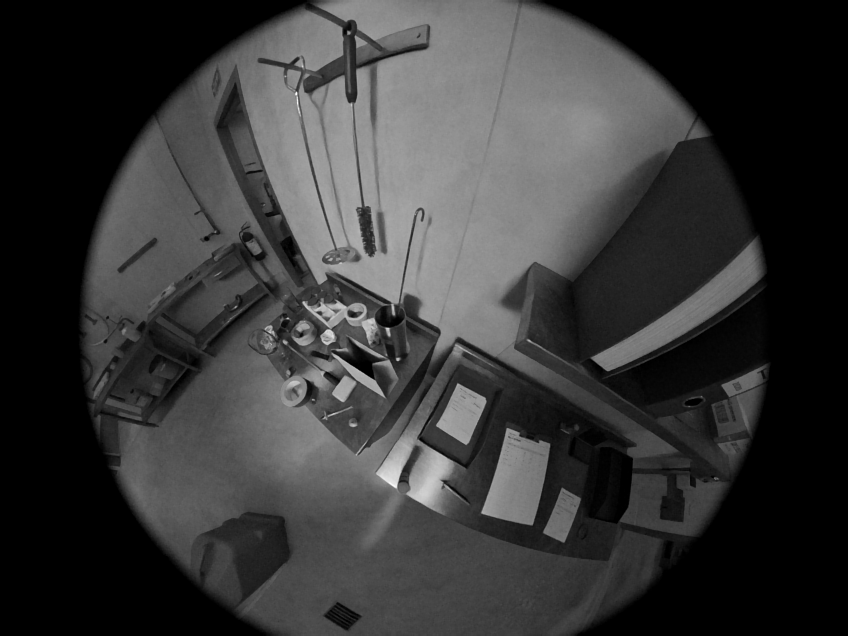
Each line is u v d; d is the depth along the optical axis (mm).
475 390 549
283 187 544
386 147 267
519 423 488
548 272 280
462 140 203
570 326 195
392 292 715
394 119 210
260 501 634
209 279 937
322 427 1101
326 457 972
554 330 186
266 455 863
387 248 525
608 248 175
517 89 102
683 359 89
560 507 305
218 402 974
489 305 467
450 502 339
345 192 422
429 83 137
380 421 480
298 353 562
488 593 400
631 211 133
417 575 518
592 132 97
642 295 96
